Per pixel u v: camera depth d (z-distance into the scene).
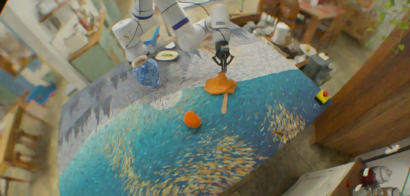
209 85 0.802
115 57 1.664
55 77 2.140
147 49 0.916
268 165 1.405
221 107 0.736
